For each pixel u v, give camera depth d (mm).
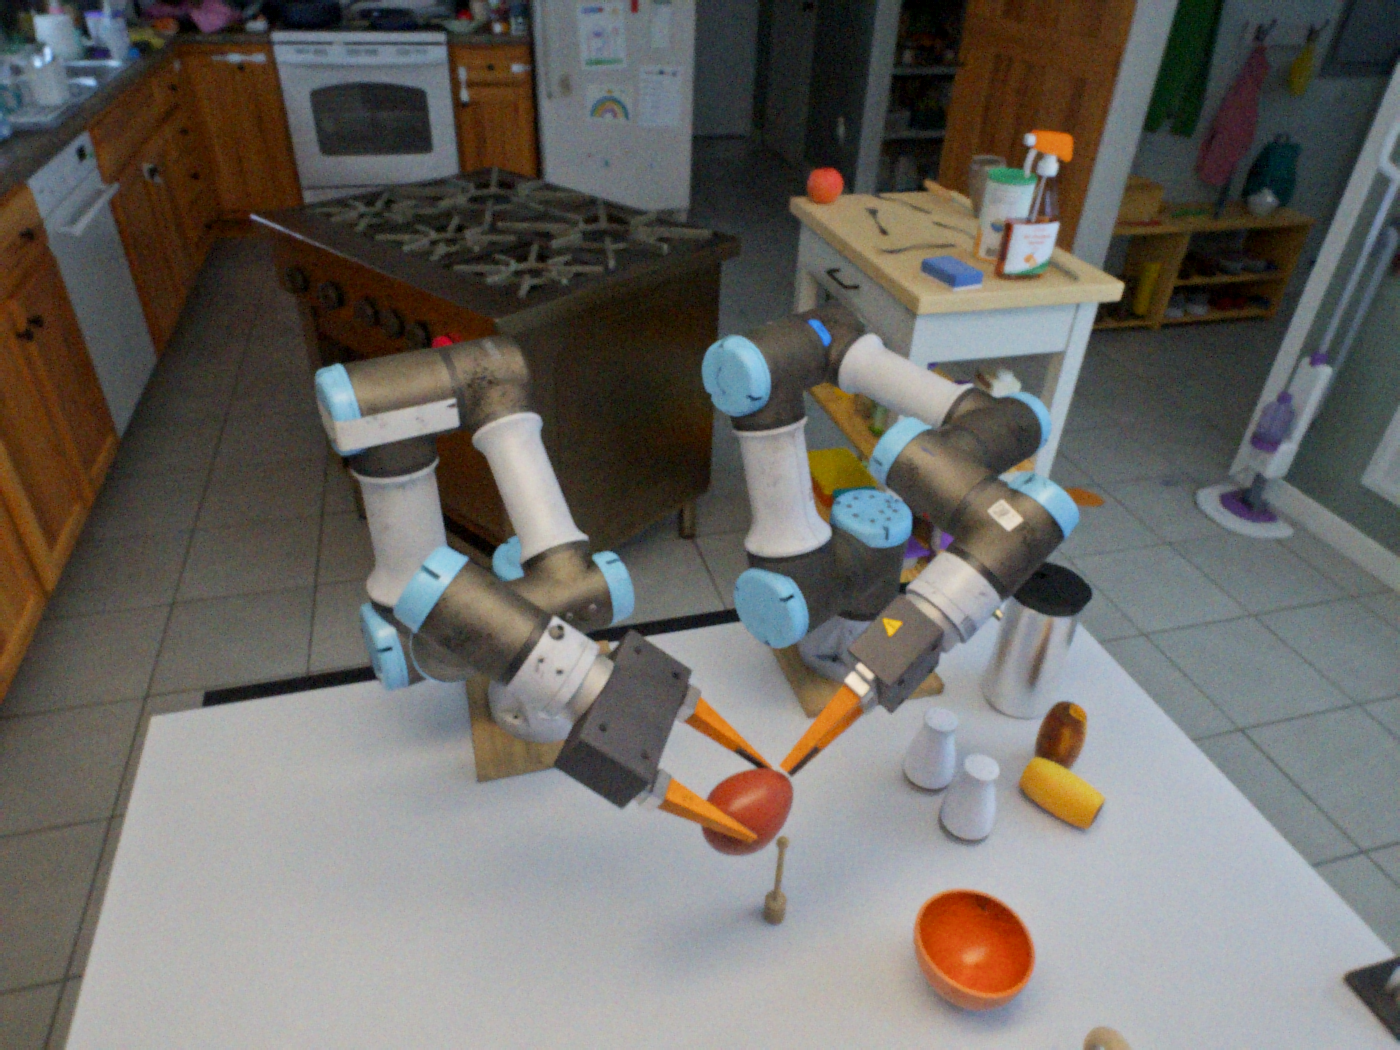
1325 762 2032
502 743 1007
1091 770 1028
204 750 1005
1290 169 3997
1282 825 1887
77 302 2557
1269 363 3838
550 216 2263
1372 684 2246
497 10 4380
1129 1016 801
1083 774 1023
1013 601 1026
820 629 1100
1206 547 2705
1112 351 3881
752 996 803
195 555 2494
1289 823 1892
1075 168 3535
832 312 944
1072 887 904
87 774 1881
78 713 2015
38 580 2121
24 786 1850
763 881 897
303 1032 764
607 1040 768
